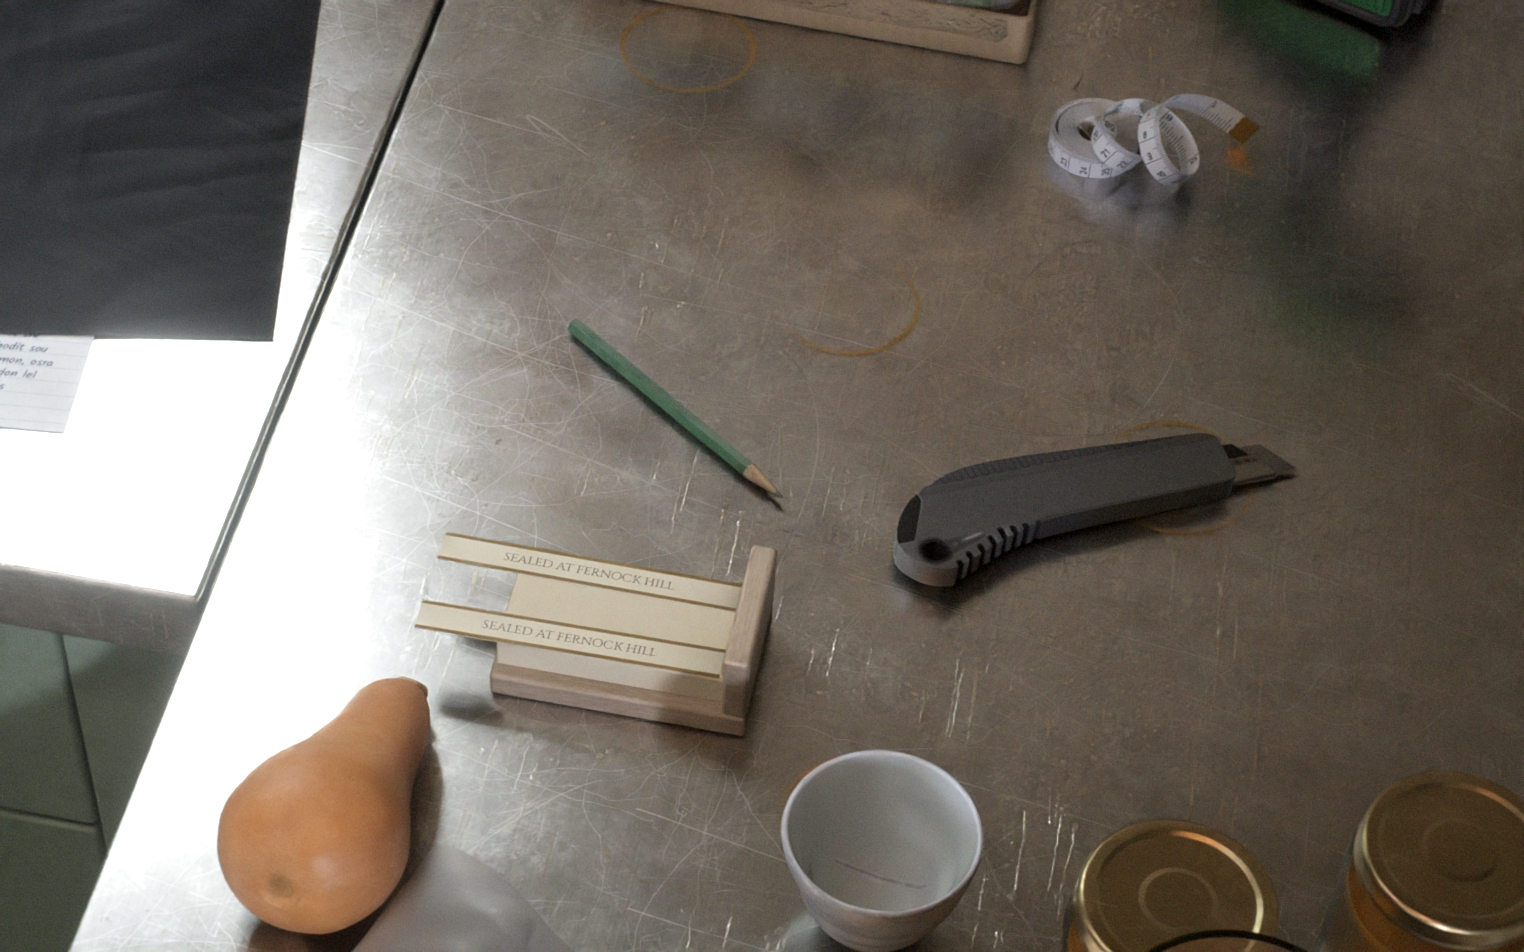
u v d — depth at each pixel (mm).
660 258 1316
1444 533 1225
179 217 1321
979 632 1183
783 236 1327
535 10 1423
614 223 1329
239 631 1172
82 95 1370
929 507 1204
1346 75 1411
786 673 1167
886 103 1388
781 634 1180
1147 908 977
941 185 1352
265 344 1274
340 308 1289
